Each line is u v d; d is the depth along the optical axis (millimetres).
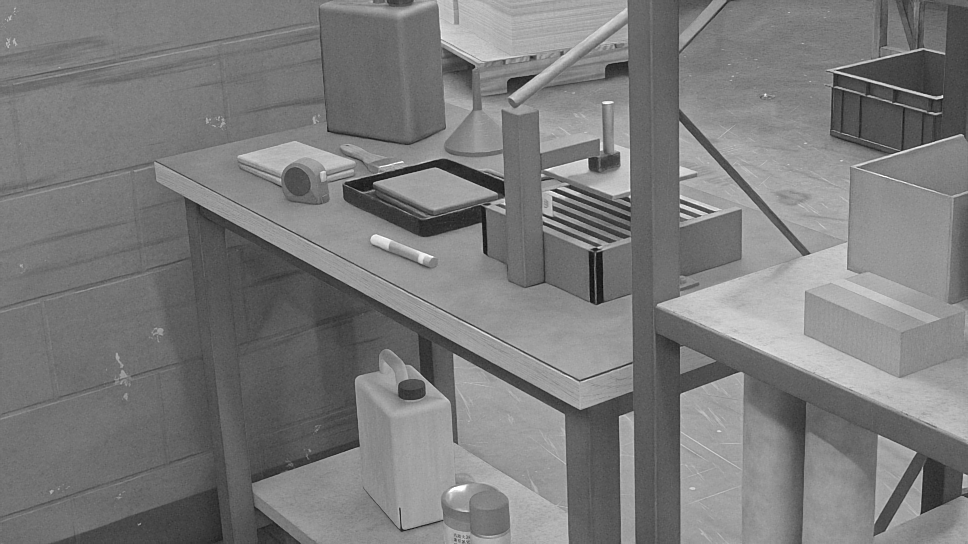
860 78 5616
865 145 5674
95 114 3007
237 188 2778
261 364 3352
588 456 2110
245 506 3165
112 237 3092
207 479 3352
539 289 2301
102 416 3179
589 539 2154
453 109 3166
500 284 2324
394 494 2987
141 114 3058
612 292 2248
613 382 2056
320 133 3057
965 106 2112
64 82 2958
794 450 1945
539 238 2295
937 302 1729
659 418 1945
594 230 2288
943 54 5869
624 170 2339
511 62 6497
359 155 2883
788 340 1781
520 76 6527
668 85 1815
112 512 3248
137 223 3113
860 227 1927
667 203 1861
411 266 2405
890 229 1889
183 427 3288
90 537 3235
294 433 3443
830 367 1713
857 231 1932
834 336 1751
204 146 3149
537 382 2100
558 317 2206
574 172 2340
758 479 1966
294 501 3132
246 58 3149
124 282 3130
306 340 3398
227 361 3057
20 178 2959
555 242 2279
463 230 2537
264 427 3397
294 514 3086
